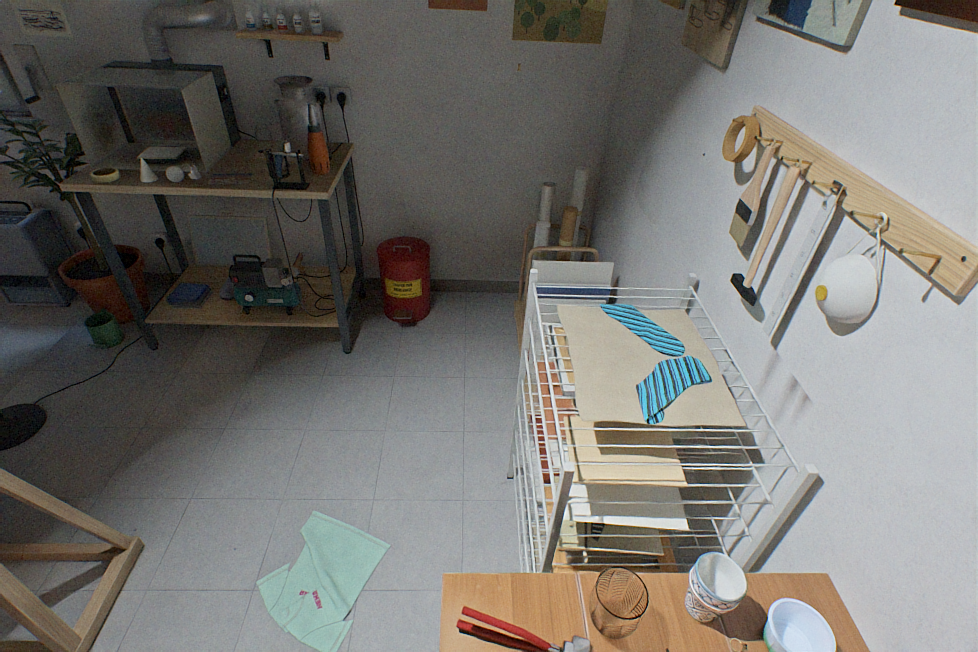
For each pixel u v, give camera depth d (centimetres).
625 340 125.8
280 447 208.6
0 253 249.1
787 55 109.5
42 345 249.7
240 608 160.2
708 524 140.0
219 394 229.6
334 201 264.7
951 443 71.1
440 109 237.9
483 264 289.8
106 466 198.1
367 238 278.2
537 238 240.9
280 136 243.9
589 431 118.3
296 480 196.9
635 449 114.8
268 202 264.3
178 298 245.2
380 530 182.4
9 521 179.2
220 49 220.8
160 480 194.4
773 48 114.5
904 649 77.9
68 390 227.7
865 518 85.9
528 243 282.1
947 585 71.3
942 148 73.3
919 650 75.4
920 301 76.4
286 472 199.5
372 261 287.2
